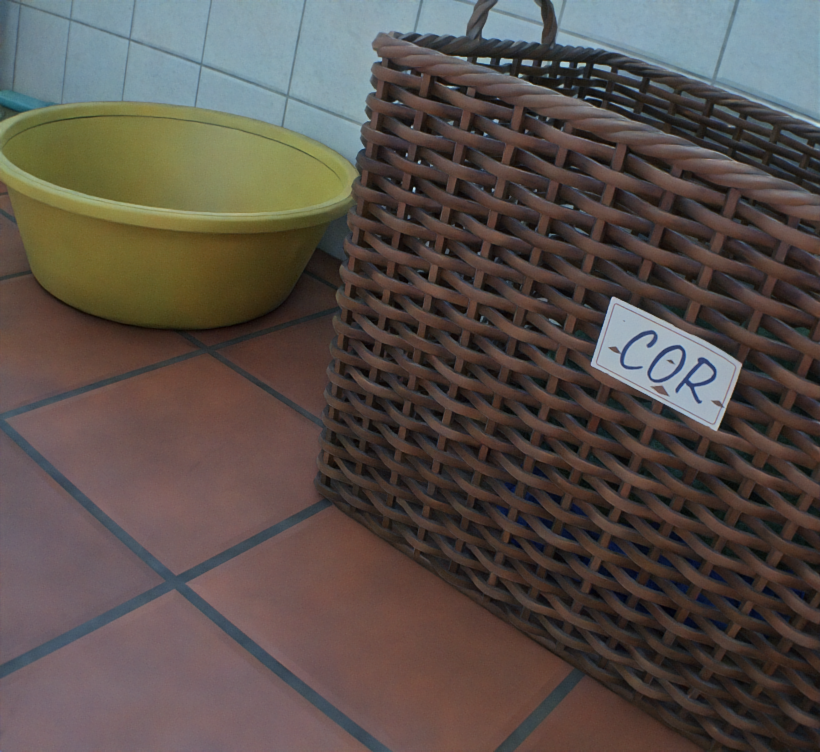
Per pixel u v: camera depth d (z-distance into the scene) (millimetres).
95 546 512
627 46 721
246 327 797
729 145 656
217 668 454
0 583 466
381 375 540
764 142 639
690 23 682
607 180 406
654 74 677
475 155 453
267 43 964
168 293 722
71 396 642
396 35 486
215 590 505
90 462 580
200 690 438
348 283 530
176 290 721
